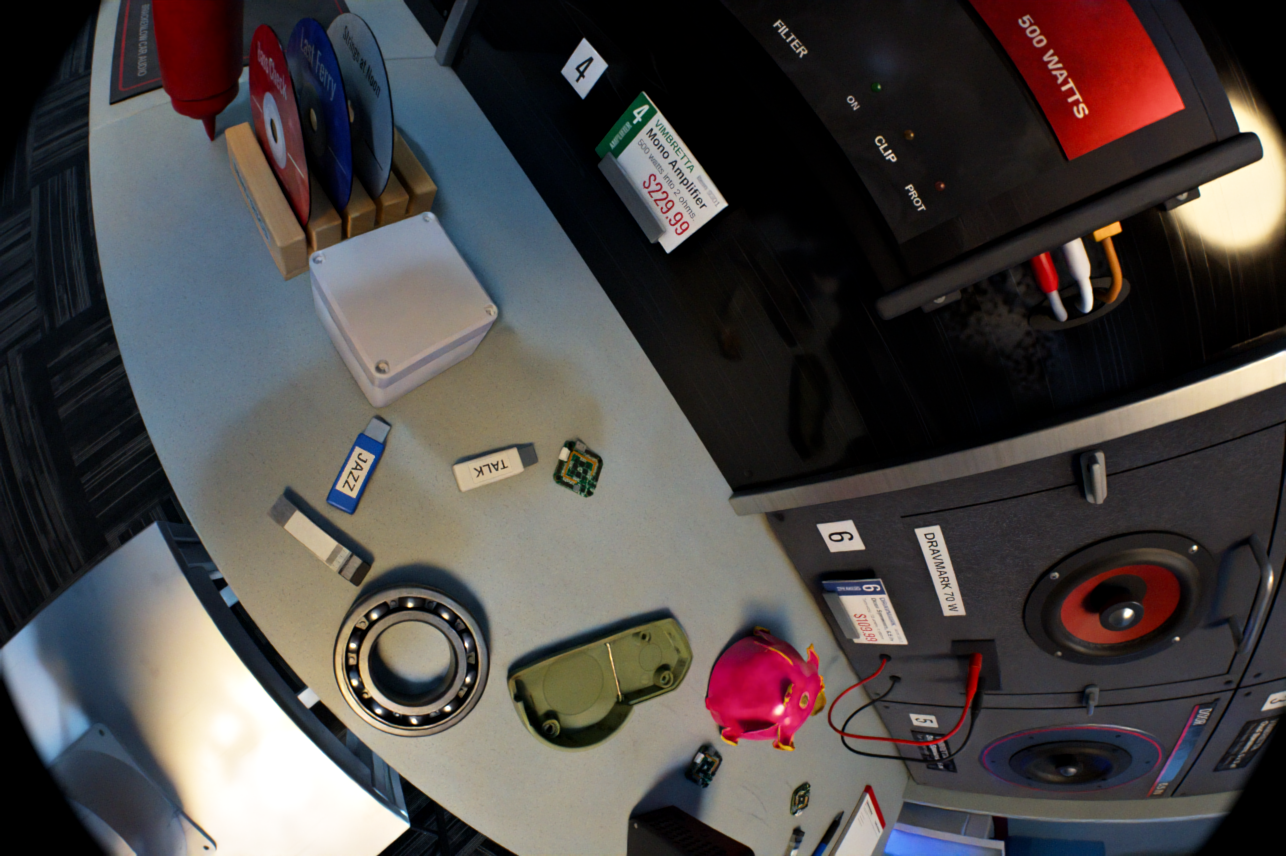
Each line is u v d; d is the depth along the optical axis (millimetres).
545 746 211
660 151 229
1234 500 97
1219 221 67
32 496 284
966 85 97
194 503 132
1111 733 200
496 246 287
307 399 184
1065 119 80
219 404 150
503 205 300
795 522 346
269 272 178
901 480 249
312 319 193
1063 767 247
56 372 365
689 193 235
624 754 239
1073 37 60
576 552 266
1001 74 87
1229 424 93
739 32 136
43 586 262
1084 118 75
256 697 176
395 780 259
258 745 163
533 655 227
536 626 234
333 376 196
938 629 300
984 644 271
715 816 263
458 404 242
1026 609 231
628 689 254
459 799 168
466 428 242
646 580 293
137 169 114
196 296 146
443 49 273
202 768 126
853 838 354
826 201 169
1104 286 126
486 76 281
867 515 295
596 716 234
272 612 145
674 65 202
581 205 306
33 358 310
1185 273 92
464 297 204
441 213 263
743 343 288
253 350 167
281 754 171
